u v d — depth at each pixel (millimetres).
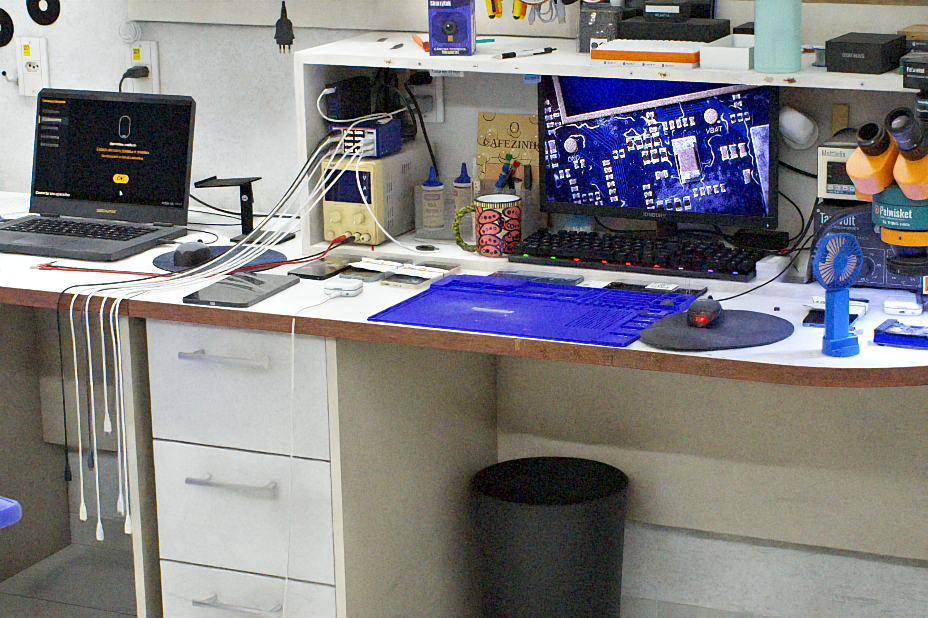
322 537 3935
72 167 4537
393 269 4080
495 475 4339
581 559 4146
